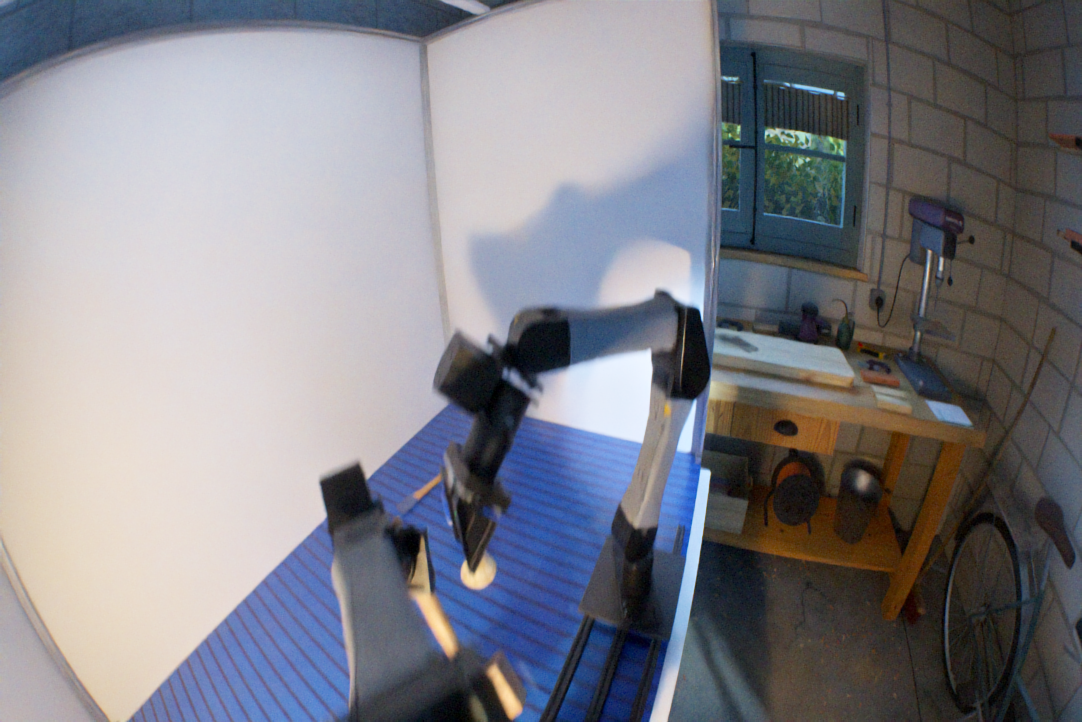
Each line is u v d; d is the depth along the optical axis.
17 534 0.185
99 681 0.314
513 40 0.938
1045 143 0.484
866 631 1.244
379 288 1.076
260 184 0.685
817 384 1.217
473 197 1.163
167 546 0.532
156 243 0.479
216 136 0.558
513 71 0.971
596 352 0.514
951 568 1.024
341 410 0.994
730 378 1.307
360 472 0.408
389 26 1.438
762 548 1.551
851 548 1.413
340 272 0.940
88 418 0.366
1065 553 0.300
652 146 0.885
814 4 1.118
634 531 0.645
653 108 0.851
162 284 0.506
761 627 1.441
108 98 0.306
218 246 0.616
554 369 0.509
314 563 0.829
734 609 1.548
